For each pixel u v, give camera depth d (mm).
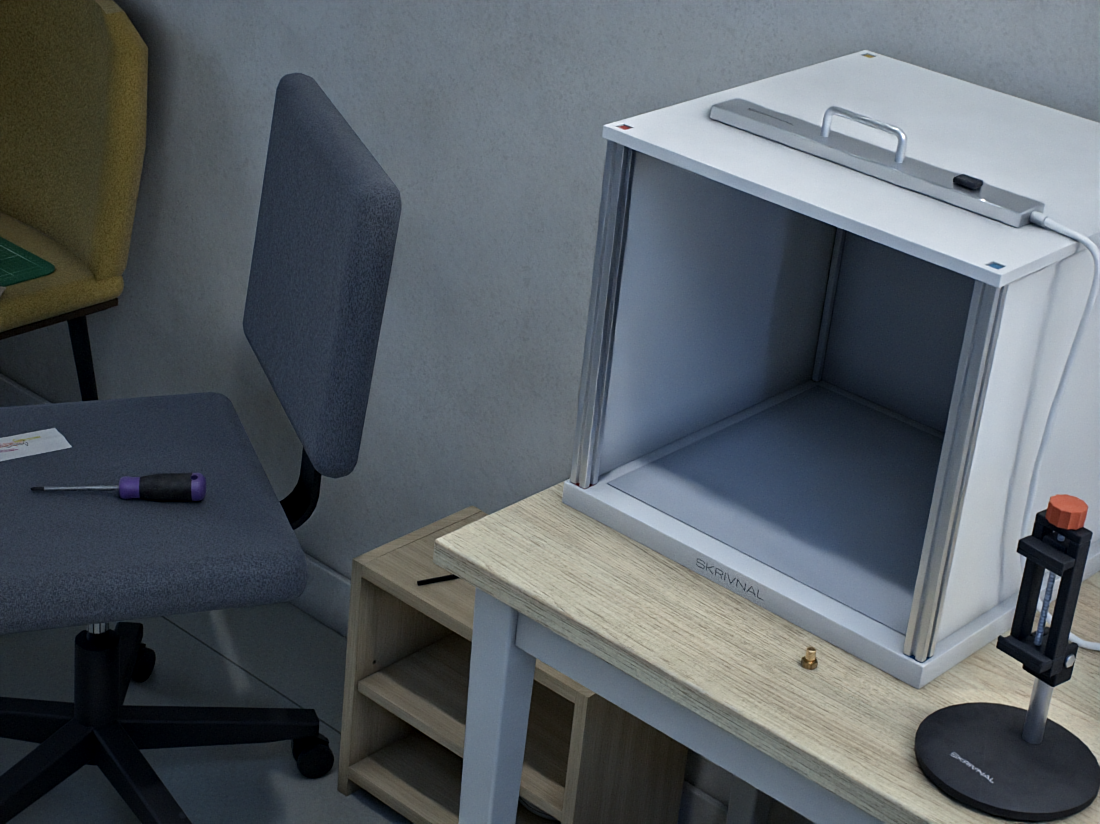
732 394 2258
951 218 1808
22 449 2651
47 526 2493
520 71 2664
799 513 2089
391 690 2775
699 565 2013
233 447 2705
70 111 3217
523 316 2778
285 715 2851
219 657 3131
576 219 2667
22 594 2380
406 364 2961
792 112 2027
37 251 3238
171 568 2441
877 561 2019
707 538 2031
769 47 2395
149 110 3200
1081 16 2131
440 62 2755
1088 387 1945
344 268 2378
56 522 2502
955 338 2238
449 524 2818
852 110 2048
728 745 1895
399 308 2939
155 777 2677
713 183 2087
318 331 2463
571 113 2625
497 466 2890
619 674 1966
